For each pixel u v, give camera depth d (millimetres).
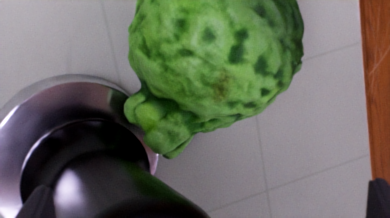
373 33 1316
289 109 273
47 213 133
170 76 202
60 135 212
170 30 198
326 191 293
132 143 221
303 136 280
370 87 1352
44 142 212
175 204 162
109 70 240
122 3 235
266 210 284
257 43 196
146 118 218
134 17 215
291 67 209
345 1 268
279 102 271
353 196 299
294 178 285
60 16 228
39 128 227
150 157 245
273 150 277
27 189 213
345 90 281
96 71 238
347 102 283
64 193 187
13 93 230
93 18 232
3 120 222
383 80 1359
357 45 276
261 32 197
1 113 227
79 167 195
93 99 231
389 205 126
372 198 134
